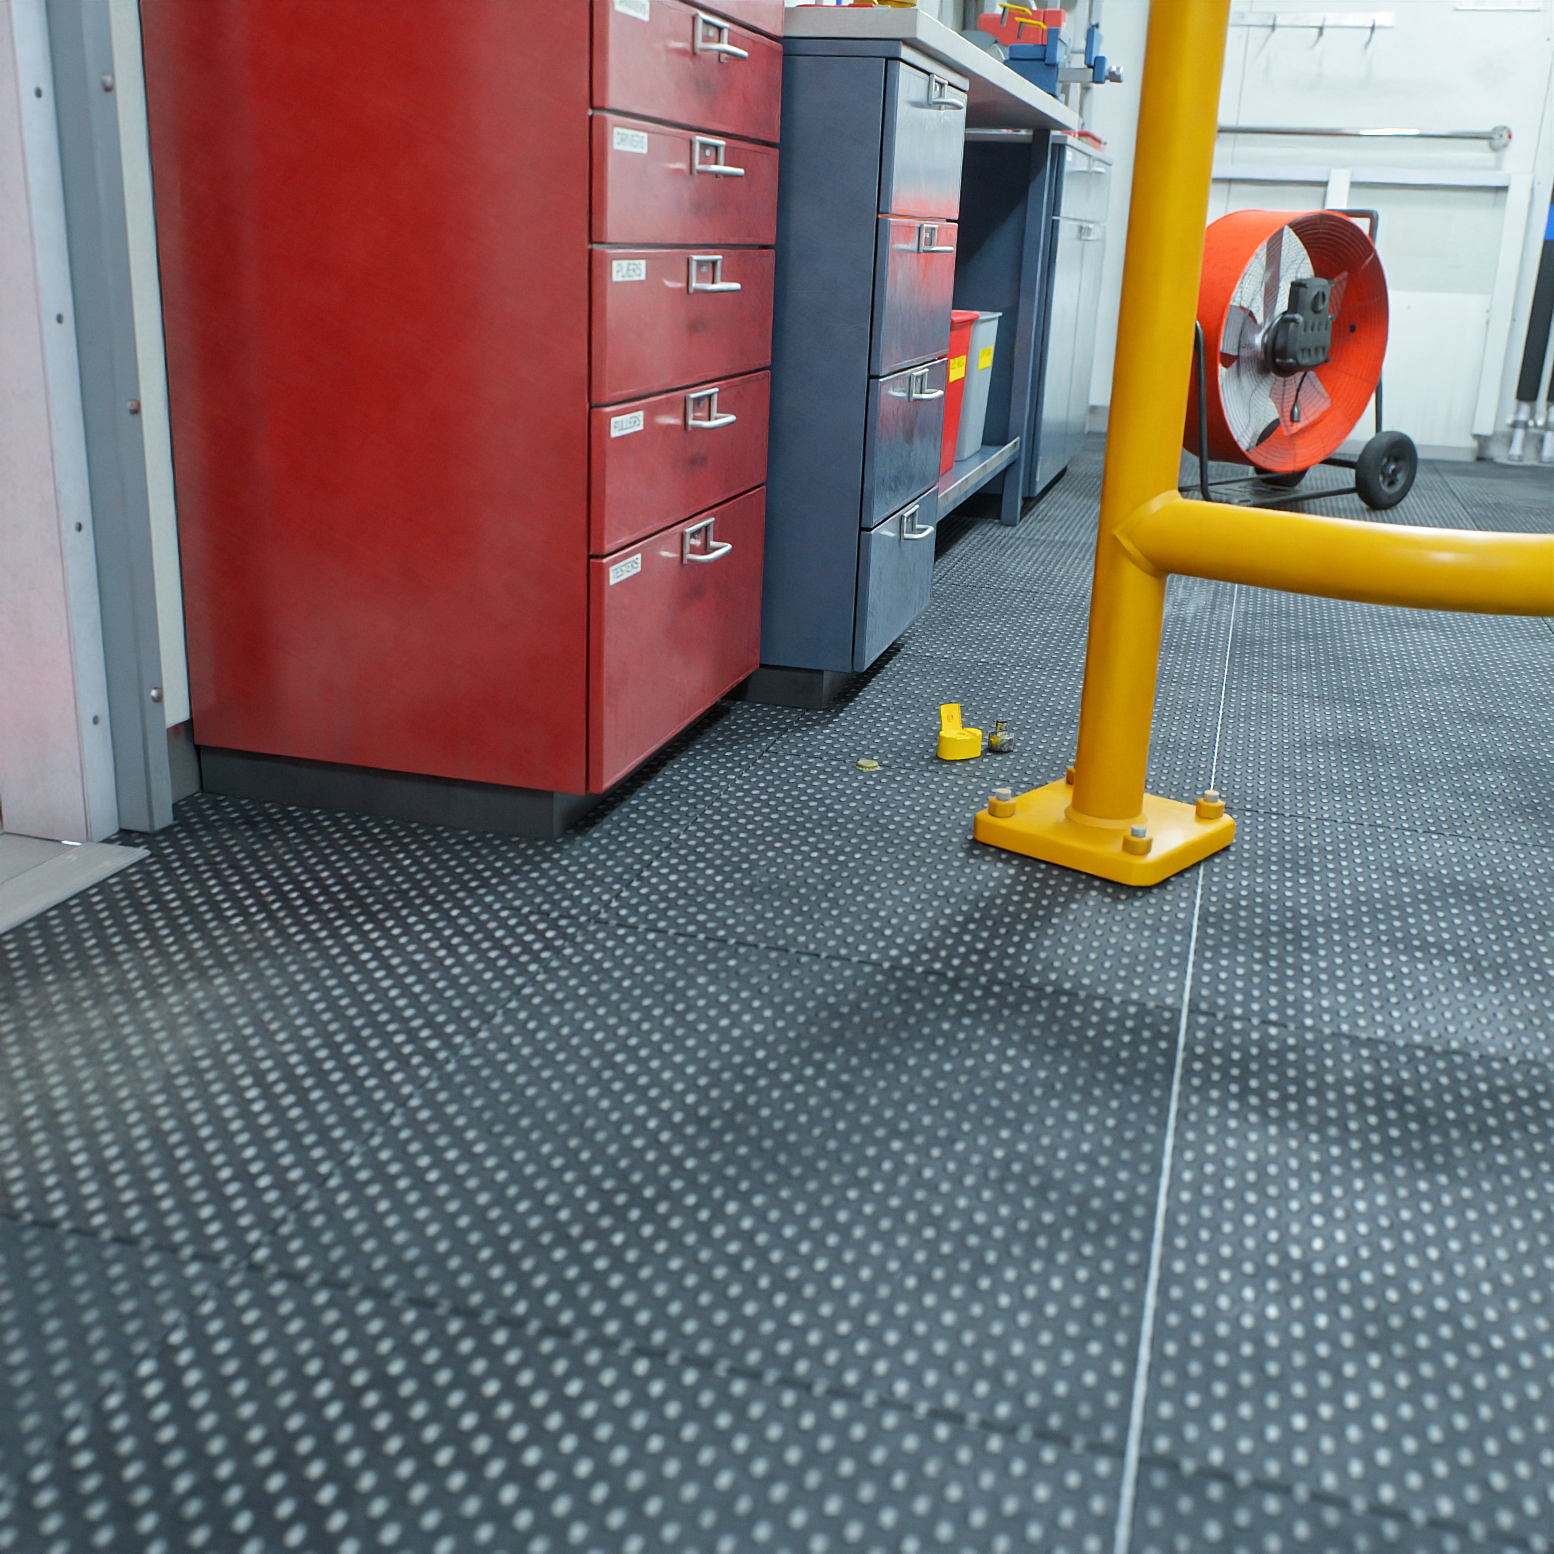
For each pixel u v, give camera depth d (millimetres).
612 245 1731
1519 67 5520
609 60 1617
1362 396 4561
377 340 1757
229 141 1737
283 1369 1013
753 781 2118
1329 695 2651
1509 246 5595
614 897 1737
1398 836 2023
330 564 1847
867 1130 1309
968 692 2575
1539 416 5798
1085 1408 1010
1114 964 1629
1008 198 3927
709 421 1962
